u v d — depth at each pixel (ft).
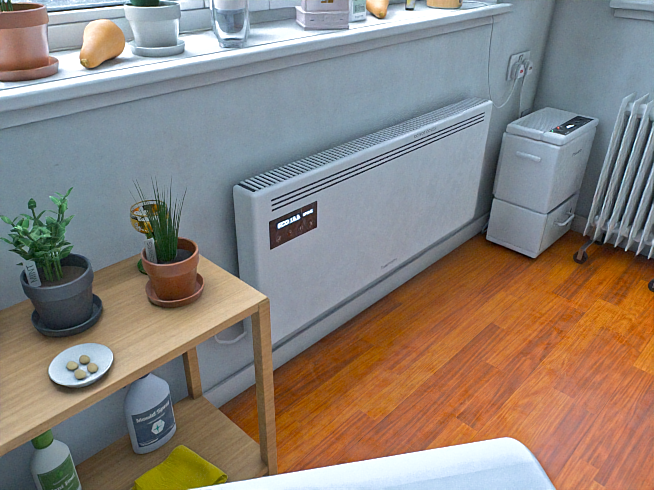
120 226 3.446
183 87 3.370
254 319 3.160
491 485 1.264
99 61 3.061
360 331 5.668
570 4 6.618
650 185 6.151
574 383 5.077
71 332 2.781
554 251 7.102
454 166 5.687
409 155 4.985
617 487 4.149
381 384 5.028
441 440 4.498
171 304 2.986
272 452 3.736
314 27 4.202
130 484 3.627
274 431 3.658
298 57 3.963
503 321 5.846
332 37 4.019
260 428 3.630
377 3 4.732
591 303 6.146
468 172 5.970
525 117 6.667
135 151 3.334
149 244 2.929
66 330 2.758
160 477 3.647
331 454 4.364
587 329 5.753
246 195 3.788
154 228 2.997
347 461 4.310
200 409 4.187
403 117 5.264
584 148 6.669
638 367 5.273
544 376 5.149
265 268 4.103
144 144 3.361
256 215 3.833
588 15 6.527
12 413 2.359
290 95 4.095
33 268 2.709
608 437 4.551
